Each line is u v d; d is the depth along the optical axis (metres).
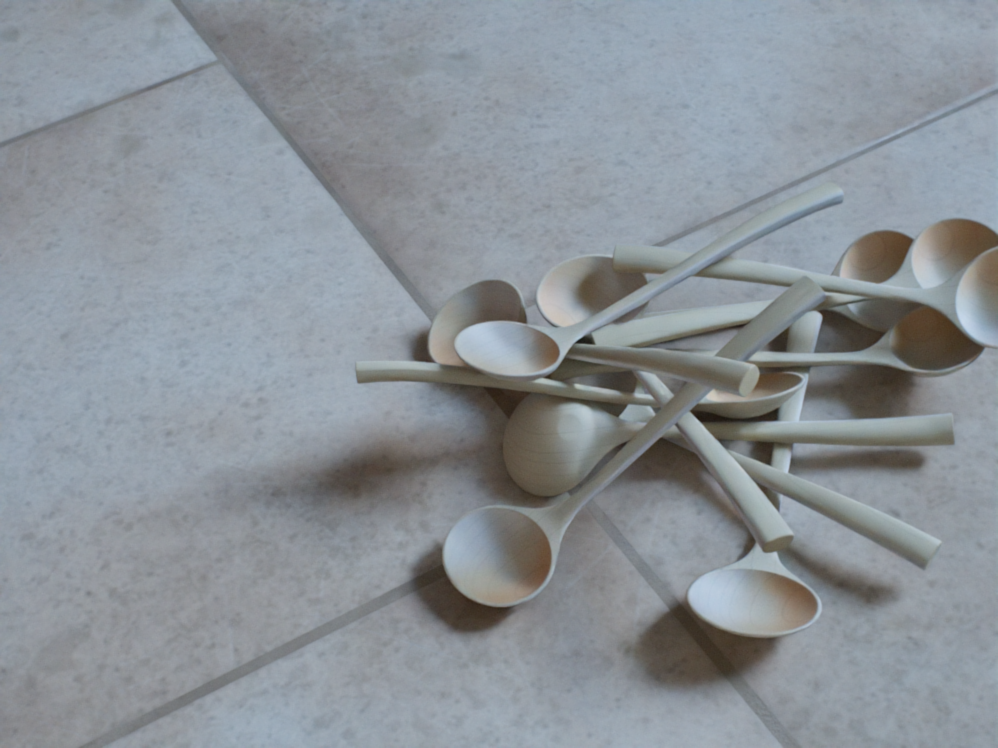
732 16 0.877
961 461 0.675
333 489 0.688
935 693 0.607
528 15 0.890
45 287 0.779
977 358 0.710
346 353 0.738
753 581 0.638
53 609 0.658
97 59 0.891
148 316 0.761
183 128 0.848
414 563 0.661
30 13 0.923
